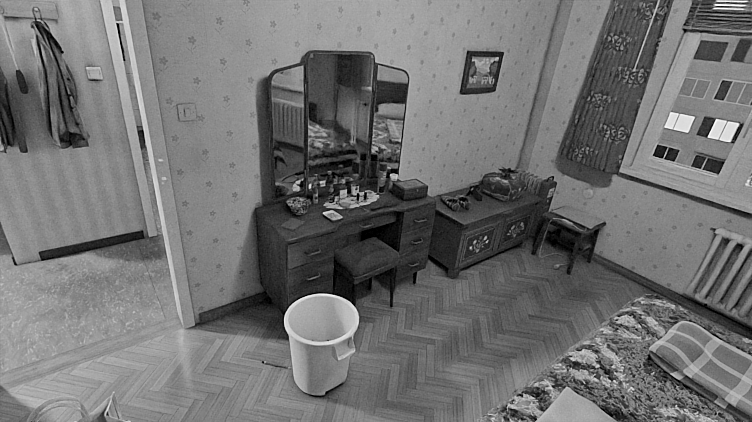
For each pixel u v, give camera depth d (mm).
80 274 2760
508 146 3671
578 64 3242
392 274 2563
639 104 2732
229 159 2128
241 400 1981
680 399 1576
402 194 2551
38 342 2204
